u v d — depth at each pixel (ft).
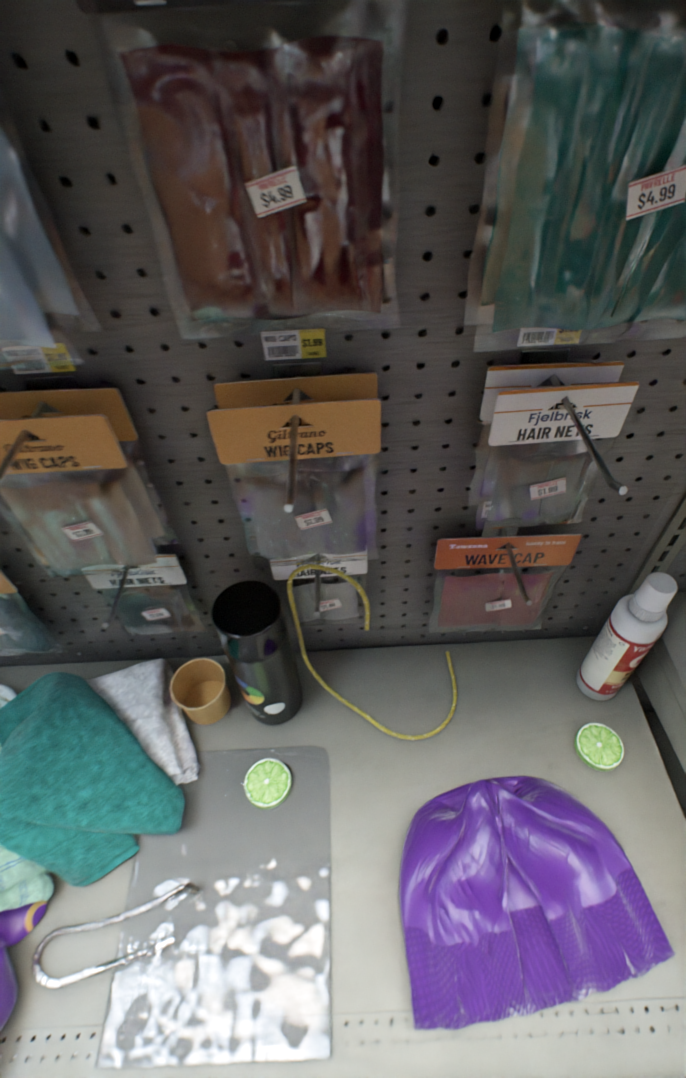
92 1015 1.583
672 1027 1.519
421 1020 1.537
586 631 2.299
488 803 1.805
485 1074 1.473
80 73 0.895
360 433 1.237
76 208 1.042
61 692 1.970
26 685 2.255
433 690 2.173
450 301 1.205
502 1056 1.495
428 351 1.295
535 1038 1.515
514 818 1.817
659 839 1.812
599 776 1.944
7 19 0.844
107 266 1.124
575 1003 1.558
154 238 1.087
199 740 2.082
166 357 1.282
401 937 1.671
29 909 1.727
